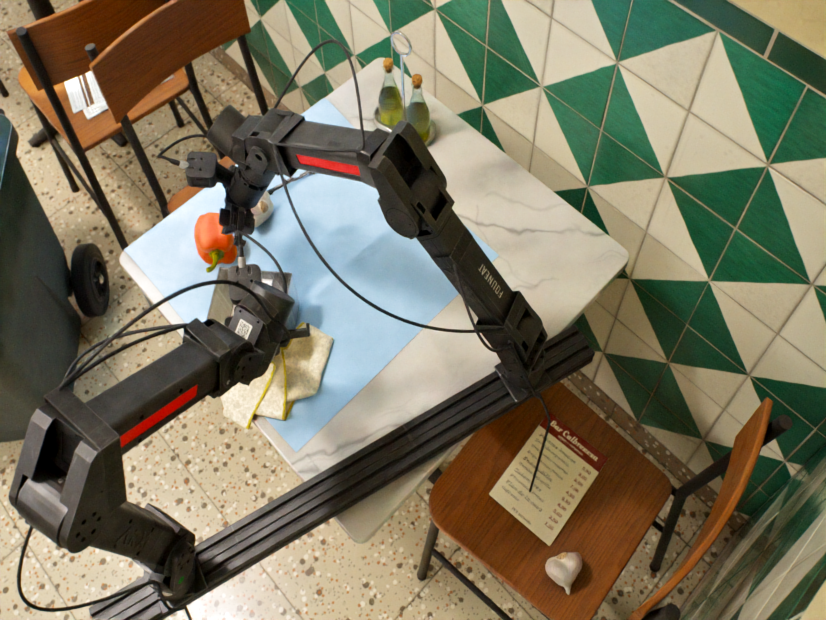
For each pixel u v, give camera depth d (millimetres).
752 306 1409
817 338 1333
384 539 1926
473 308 1145
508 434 1568
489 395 1257
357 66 2012
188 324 937
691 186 1352
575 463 1533
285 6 2125
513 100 1595
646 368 1796
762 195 1244
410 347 1338
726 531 1915
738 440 1272
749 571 1205
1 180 1744
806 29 1028
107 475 780
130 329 2234
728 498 1129
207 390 927
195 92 2063
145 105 2034
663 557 1803
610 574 1431
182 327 930
